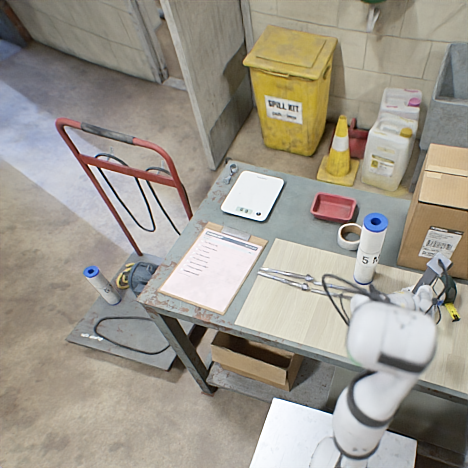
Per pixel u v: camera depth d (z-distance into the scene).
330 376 1.743
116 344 1.880
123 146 2.893
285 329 1.114
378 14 2.422
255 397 1.704
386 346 0.472
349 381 1.725
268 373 1.533
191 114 3.116
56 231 2.448
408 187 2.690
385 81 2.716
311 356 1.114
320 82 2.466
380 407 0.569
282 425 1.135
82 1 3.069
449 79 2.528
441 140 2.274
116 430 1.807
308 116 2.584
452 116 2.144
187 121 3.068
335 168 2.667
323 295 1.179
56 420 1.836
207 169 2.779
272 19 2.650
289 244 1.288
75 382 1.930
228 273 1.219
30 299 2.184
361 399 0.596
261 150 2.897
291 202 1.397
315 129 2.701
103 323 1.951
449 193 1.018
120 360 1.990
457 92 2.571
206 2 2.275
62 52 3.443
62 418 1.840
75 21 3.203
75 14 3.162
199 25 2.237
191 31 2.174
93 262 2.324
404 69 2.624
